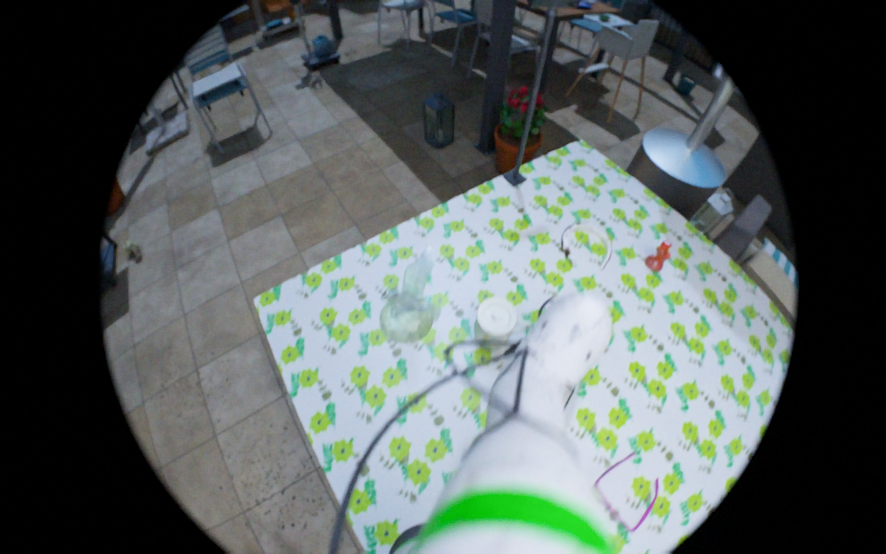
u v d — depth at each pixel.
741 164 2.053
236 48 3.812
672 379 0.699
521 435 0.231
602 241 0.910
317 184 2.219
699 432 0.632
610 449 0.624
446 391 0.690
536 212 0.968
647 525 0.541
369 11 4.318
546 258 0.877
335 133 2.546
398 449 0.628
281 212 2.080
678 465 0.599
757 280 1.034
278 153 2.421
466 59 3.297
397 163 2.335
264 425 1.387
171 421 1.365
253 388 1.475
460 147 2.438
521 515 0.137
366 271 0.852
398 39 3.629
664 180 1.190
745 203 2.173
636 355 0.731
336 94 2.897
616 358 0.728
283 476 1.277
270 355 1.566
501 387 0.390
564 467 0.189
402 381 0.701
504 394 0.363
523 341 0.470
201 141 2.568
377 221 2.035
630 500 0.570
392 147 2.437
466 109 2.731
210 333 1.620
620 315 0.787
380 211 2.081
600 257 0.881
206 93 2.196
